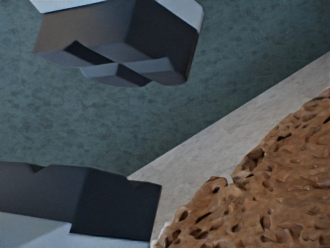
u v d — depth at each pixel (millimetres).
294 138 158
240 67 339
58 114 335
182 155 222
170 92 340
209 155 207
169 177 212
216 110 351
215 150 208
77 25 71
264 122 204
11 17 304
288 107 202
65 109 334
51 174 62
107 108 338
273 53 338
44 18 76
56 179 61
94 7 70
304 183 134
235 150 198
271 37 333
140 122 347
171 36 72
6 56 314
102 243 60
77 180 59
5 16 303
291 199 131
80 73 325
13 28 307
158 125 349
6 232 56
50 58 75
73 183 59
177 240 143
